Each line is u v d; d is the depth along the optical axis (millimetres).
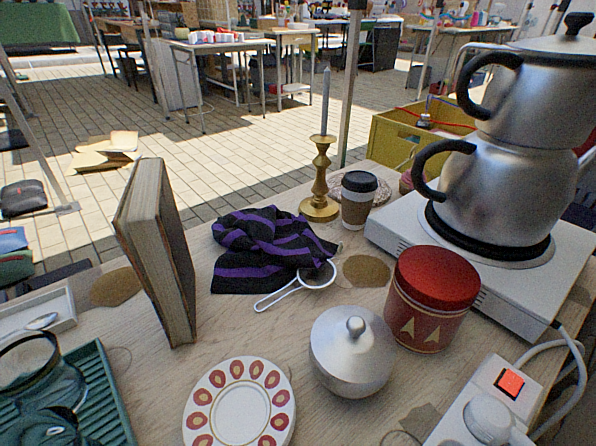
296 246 492
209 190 1899
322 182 580
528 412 287
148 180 320
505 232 410
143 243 279
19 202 1623
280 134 2726
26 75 4329
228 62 4377
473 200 412
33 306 418
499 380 310
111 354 369
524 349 386
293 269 473
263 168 2164
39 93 3694
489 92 384
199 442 273
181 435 302
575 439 465
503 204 389
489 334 402
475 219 421
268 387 316
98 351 368
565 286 397
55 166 2123
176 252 327
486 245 435
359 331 303
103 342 381
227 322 409
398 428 311
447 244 454
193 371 354
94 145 2371
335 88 4240
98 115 3056
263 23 2863
